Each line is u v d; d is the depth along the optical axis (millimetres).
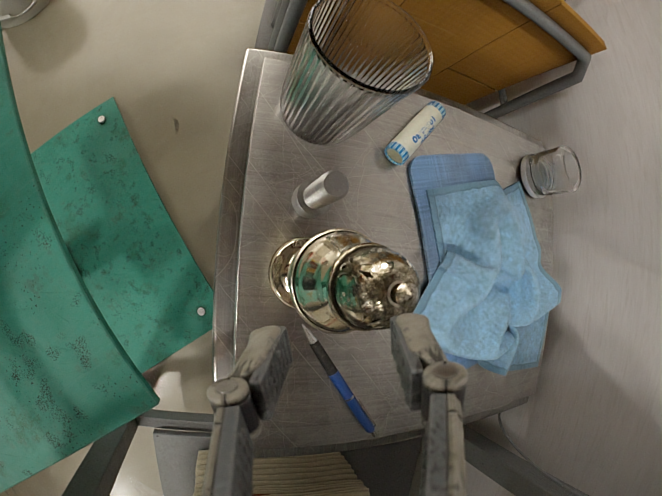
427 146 304
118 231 649
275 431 255
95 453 334
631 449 239
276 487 429
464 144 320
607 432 286
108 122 635
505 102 505
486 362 317
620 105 304
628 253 310
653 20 208
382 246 148
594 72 338
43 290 198
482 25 324
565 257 427
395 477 645
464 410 318
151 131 683
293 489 430
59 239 207
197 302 704
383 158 289
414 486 717
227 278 298
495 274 269
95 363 211
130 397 219
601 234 358
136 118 670
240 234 251
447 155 306
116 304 644
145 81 673
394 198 291
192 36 706
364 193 282
